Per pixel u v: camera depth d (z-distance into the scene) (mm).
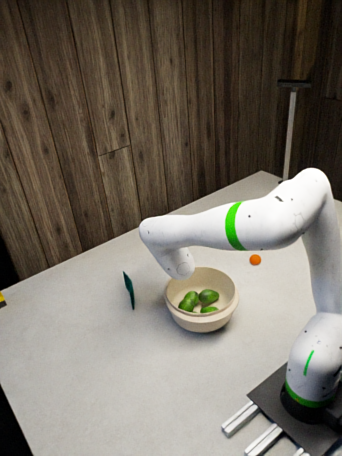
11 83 1529
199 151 2294
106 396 1266
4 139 1599
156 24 1797
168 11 1807
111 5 1637
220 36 2047
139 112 1934
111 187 2020
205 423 1166
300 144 2893
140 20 1742
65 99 1684
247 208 920
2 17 1420
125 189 2080
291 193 909
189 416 1188
